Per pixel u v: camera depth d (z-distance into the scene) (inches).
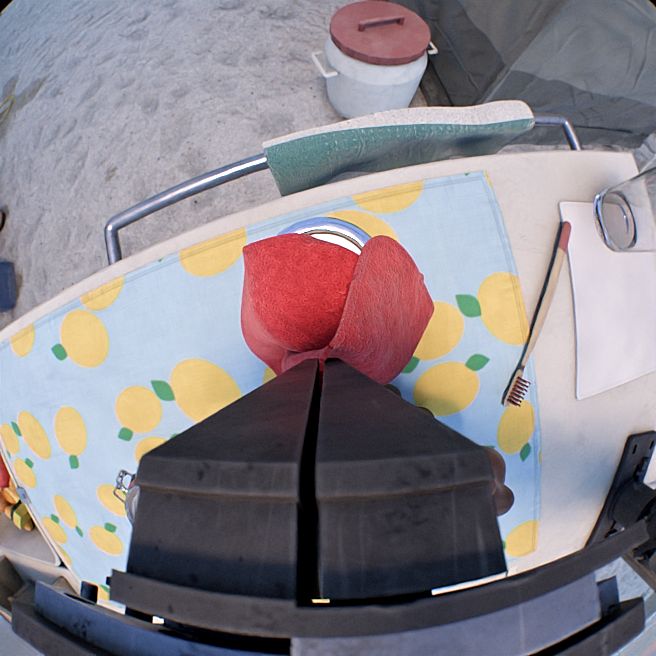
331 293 6.60
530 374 10.66
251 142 39.42
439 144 10.93
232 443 1.98
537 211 10.05
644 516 8.77
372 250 6.03
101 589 12.34
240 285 10.38
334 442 1.99
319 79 38.19
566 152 9.72
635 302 10.21
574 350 10.61
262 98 38.58
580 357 10.49
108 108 38.14
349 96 32.58
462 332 10.51
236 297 10.42
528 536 11.53
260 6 35.97
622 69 14.44
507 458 11.03
